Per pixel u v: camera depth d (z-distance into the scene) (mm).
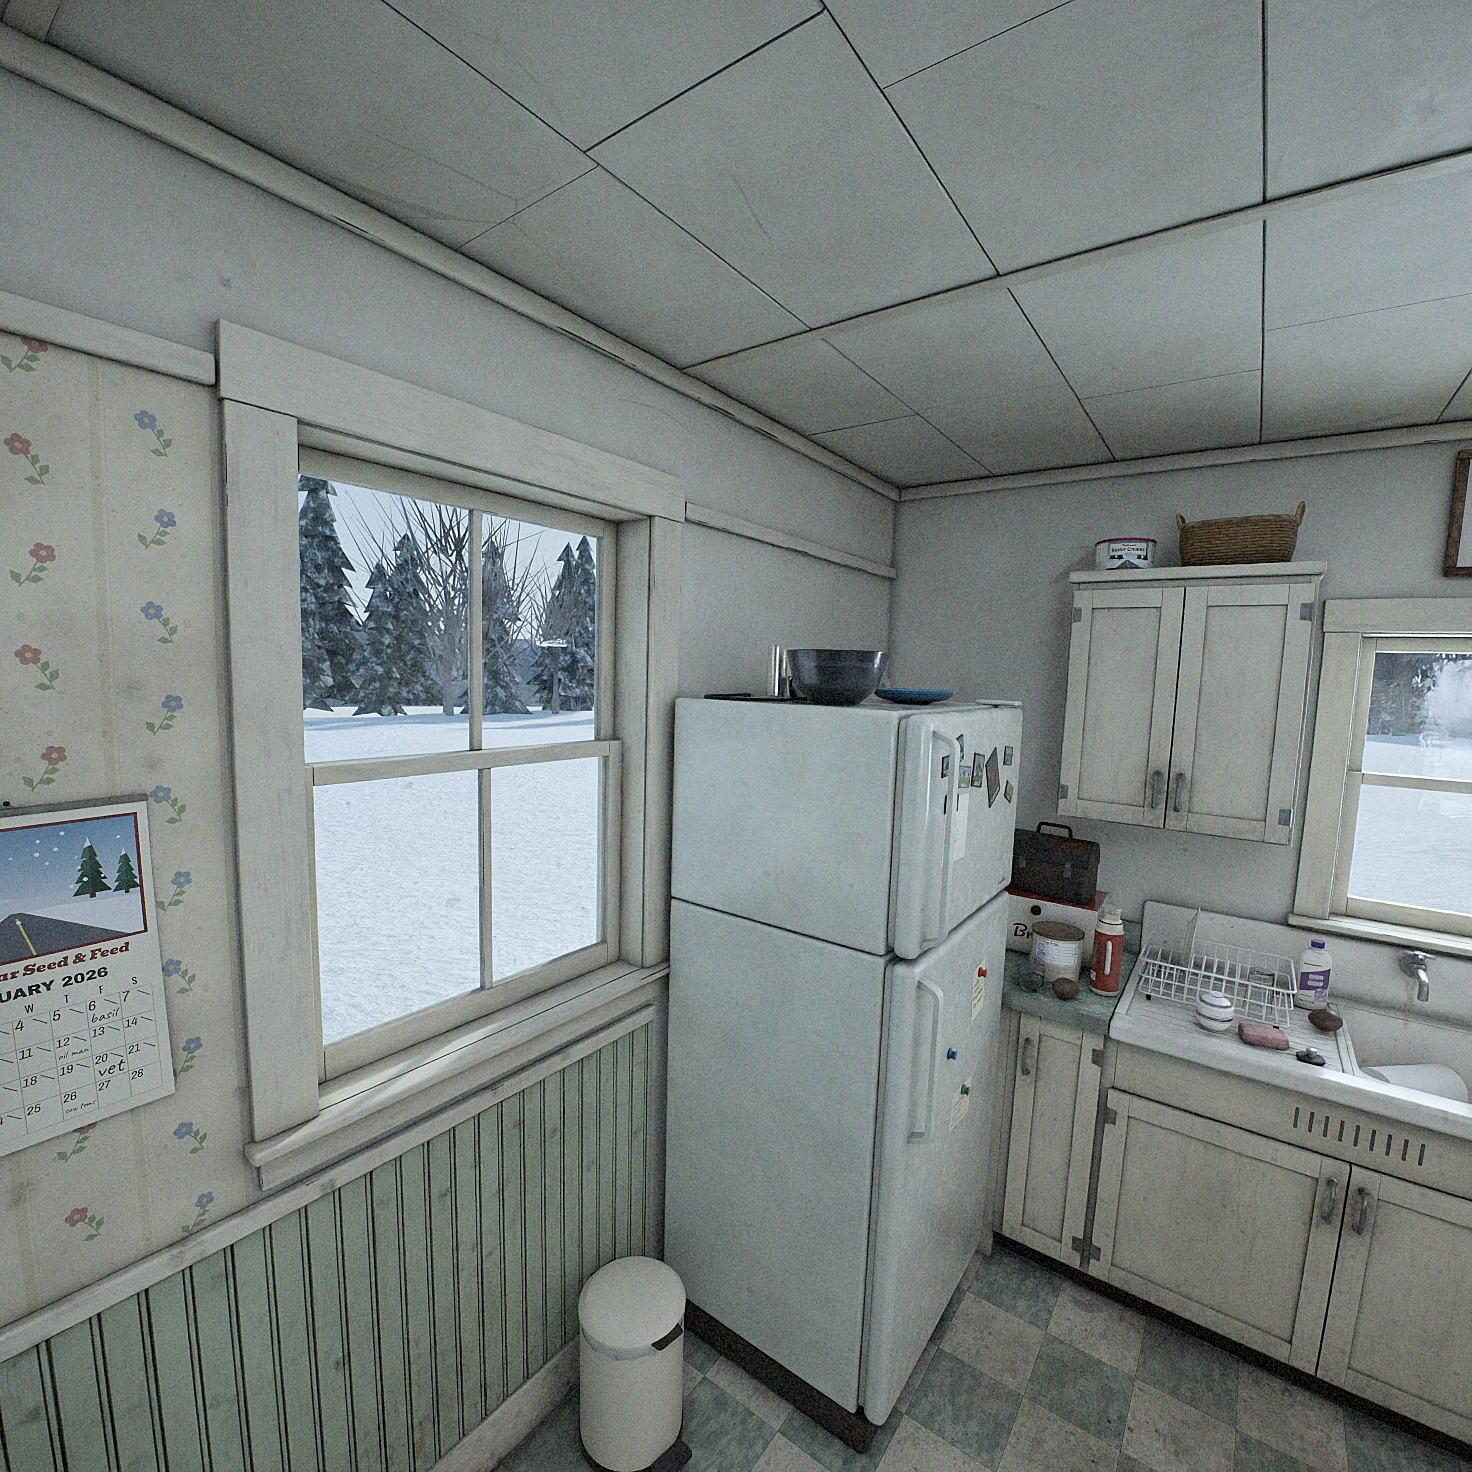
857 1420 1609
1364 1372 1638
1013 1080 2130
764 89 885
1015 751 1935
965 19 773
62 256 856
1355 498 2005
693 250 1247
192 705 1016
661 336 1581
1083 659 2180
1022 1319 1986
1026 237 1172
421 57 844
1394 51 774
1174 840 2338
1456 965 1907
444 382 1284
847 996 1554
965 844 1653
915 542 2811
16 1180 892
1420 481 1917
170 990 1020
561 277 1347
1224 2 733
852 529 2572
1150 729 2089
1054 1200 2063
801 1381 1700
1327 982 1990
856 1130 1560
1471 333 1393
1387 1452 1611
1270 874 2185
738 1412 1709
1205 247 1171
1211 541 2020
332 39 817
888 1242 1530
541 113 935
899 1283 1563
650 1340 1523
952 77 855
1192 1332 1933
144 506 950
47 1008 904
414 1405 1391
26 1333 890
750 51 829
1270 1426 1680
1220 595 1957
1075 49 805
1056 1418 1706
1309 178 992
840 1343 1620
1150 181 1020
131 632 951
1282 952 2148
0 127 798
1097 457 2332
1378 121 878
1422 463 1912
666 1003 1947
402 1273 1350
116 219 894
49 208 841
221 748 1050
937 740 1450
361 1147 1276
